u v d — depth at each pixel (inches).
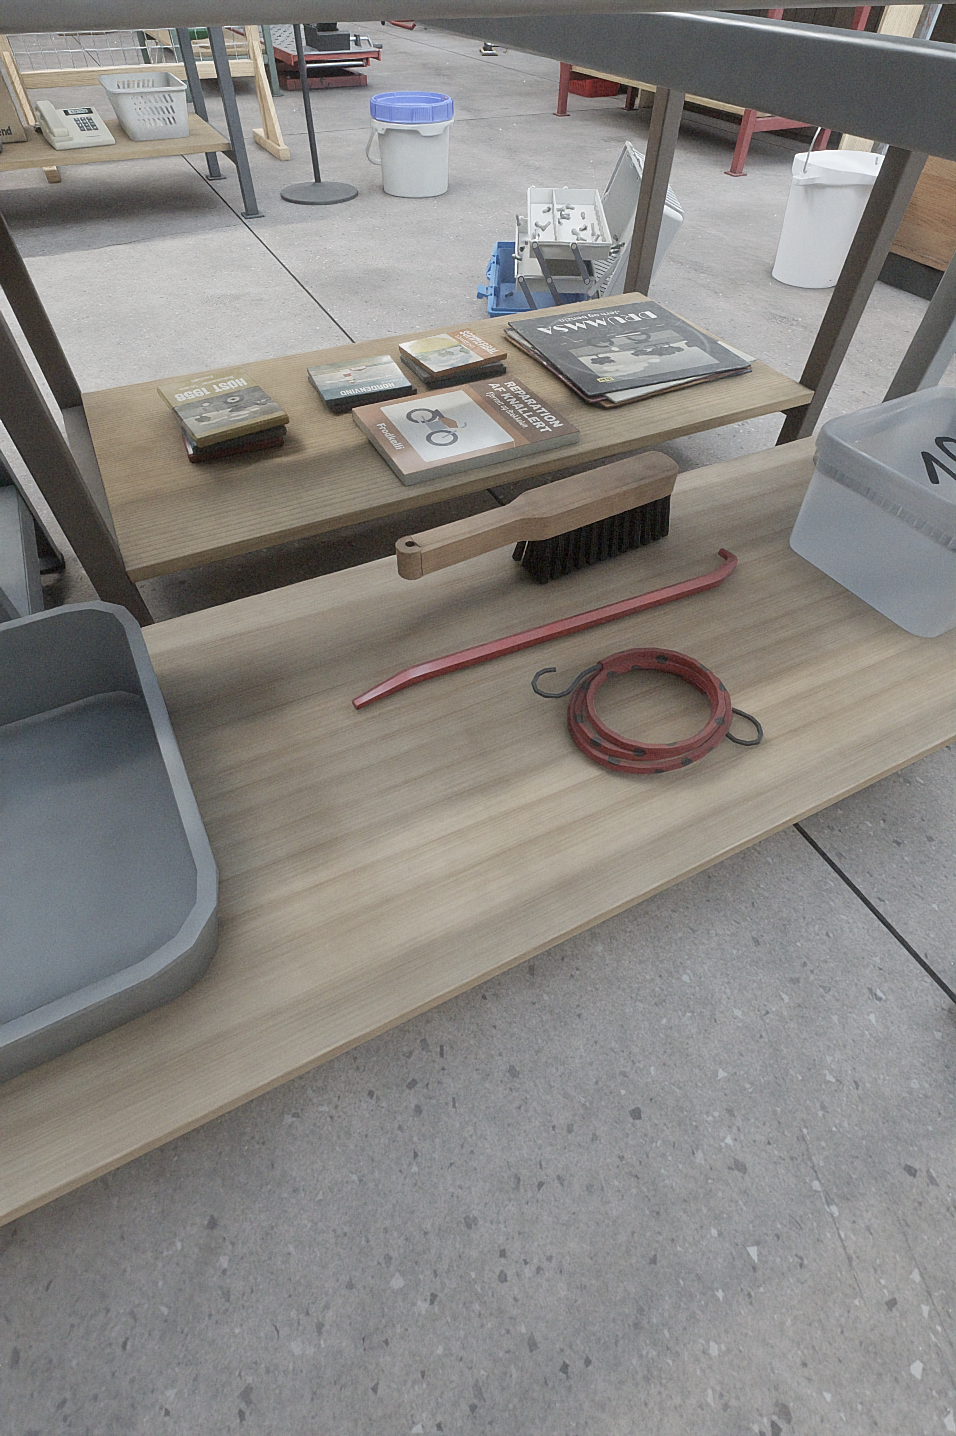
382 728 19.94
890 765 19.27
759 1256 21.26
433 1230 21.60
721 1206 22.09
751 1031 25.58
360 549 44.72
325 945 15.73
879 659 22.03
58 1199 22.01
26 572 34.26
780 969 27.11
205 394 38.35
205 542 32.07
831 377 42.85
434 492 35.29
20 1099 13.62
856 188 69.36
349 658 21.80
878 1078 24.58
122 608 18.56
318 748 19.44
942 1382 19.45
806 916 28.56
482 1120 23.60
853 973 27.03
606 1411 19.01
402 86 166.71
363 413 39.04
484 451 36.42
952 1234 21.66
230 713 20.25
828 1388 19.35
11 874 16.63
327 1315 20.26
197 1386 19.24
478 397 40.49
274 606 23.39
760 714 20.45
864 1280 20.91
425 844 17.47
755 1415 18.98
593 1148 23.10
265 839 17.51
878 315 72.44
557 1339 19.97
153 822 17.62
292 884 16.71
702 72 9.01
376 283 77.01
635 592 24.08
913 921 28.47
